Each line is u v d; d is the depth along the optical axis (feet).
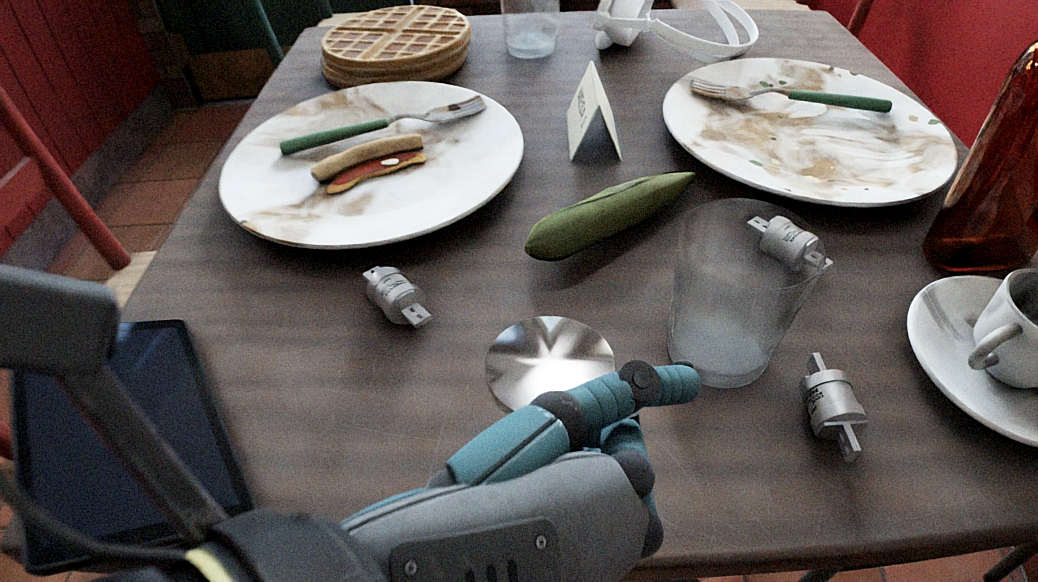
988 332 1.061
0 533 3.425
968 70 3.501
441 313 1.313
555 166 1.708
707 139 1.692
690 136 1.676
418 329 1.282
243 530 0.360
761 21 2.460
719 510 0.969
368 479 1.036
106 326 0.343
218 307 1.356
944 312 1.202
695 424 1.087
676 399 0.602
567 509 0.463
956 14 3.552
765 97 1.906
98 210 5.954
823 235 1.449
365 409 1.141
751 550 0.919
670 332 1.247
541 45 2.326
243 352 1.255
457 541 0.425
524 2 6.516
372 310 1.328
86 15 5.672
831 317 1.257
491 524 0.439
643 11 2.365
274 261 1.463
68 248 5.520
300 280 1.409
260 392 1.178
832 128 1.759
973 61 3.442
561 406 0.540
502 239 1.486
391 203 1.566
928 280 1.324
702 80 1.928
